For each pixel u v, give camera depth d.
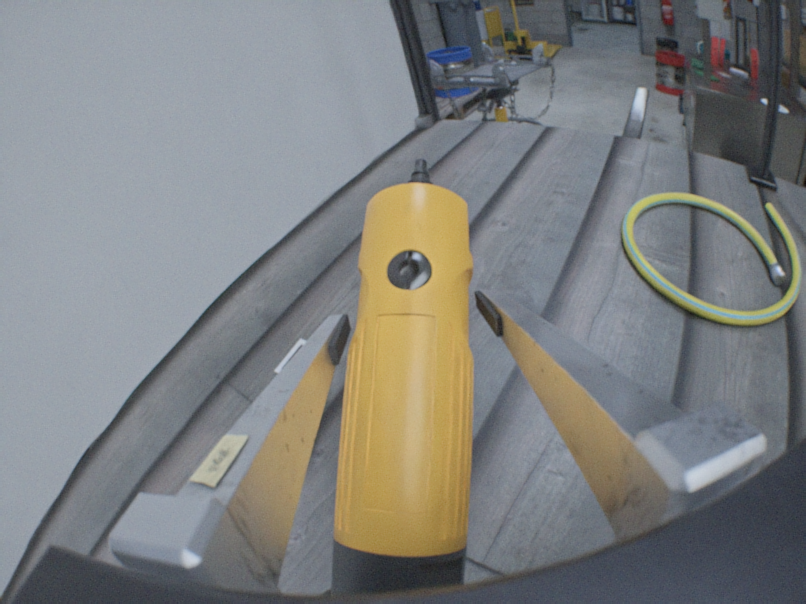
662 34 3.532
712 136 1.350
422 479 0.093
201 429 0.373
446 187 0.591
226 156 0.482
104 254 0.371
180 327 0.492
